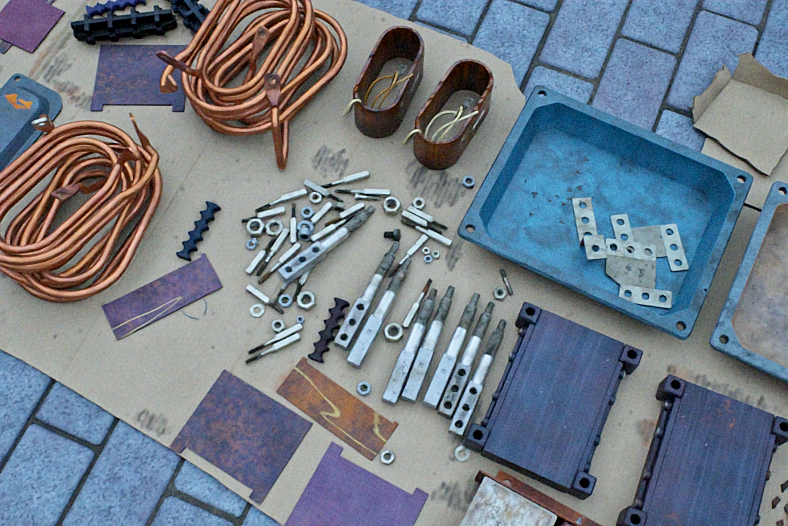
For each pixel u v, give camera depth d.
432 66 1.405
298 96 1.382
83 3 1.451
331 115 1.368
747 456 1.129
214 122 1.316
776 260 1.270
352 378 1.205
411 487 1.148
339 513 1.133
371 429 1.176
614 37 1.442
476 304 1.237
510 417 1.148
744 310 1.240
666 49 1.431
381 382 1.203
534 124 1.337
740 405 1.155
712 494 1.111
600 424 1.145
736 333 1.175
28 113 1.344
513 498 1.078
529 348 1.185
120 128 1.358
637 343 1.226
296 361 1.215
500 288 1.248
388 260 1.255
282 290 1.248
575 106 1.312
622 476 1.155
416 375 1.187
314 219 1.289
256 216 1.292
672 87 1.400
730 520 1.098
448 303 1.231
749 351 1.164
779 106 1.373
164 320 1.237
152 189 1.301
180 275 1.260
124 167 1.268
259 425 1.177
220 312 1.242
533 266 1.211
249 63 1.329
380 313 1.224
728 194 1.272
